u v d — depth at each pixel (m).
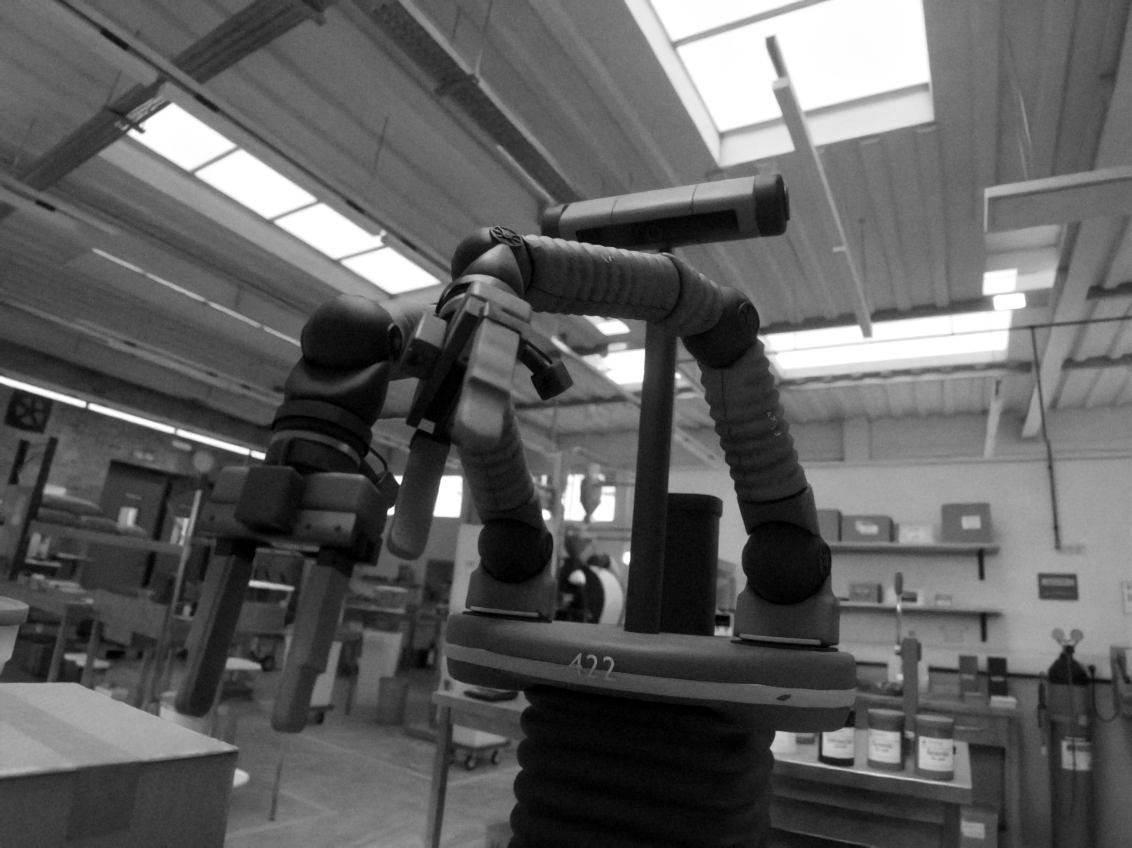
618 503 9.623
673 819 0.745
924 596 3.927
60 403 9.044
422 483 0.444
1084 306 4.922
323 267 5.915
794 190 4.018
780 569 0.784
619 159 3.916
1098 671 3.317
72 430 9.168
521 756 0.854
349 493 0.408
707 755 0.759
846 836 1.588
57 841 0.387
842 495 4.361
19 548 6.347
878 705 3.379
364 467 0.494
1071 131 3.209
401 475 12.151
